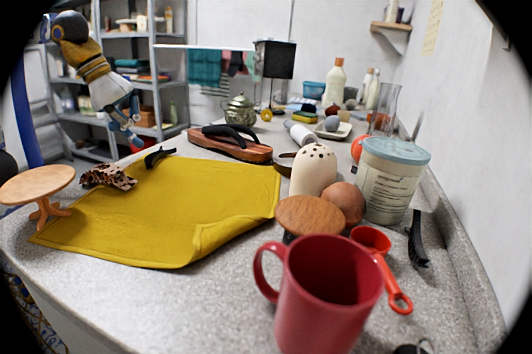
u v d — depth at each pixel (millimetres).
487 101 356
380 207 399
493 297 235
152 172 511
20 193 284
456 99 490
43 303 344
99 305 238
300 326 181
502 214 271
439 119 579
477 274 269
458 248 331
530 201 221
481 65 388
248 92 1984
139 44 2122
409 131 871
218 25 1827
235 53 1597
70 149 2489
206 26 1860
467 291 278
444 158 502
